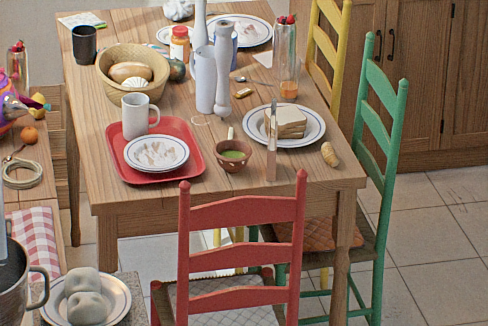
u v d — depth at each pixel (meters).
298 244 3.034
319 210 3.345
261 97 3.677
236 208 2.953
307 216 3.342
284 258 3.052
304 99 3.677
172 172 3.268
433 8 4.726
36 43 4.825
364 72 3.716
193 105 3.615
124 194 3.169
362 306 3.819
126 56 3.766
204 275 4.333
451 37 4.786
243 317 3.265
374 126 3.636
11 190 3.787
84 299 2.396
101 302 2.407
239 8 4.259
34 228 3.546
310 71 4.273
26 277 2.204
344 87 4.759
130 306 2.442
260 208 2.970
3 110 3.950
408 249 4.526
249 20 4.124
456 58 4.827
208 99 3.552
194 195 3.188
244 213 2.964
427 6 4.717
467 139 4.983
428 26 4.750
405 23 4.721
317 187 3.272
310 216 3.345
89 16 4.124
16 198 3.749
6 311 2.157
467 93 4.908
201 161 3.296
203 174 3.273
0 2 4.727
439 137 4.945
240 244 3.008
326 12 4.100
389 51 4.741
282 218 2.996
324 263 3.549
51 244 3.495
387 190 3.522
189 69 3.824
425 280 4.359
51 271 3.377
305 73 3.832
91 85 3.702
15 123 4.161
